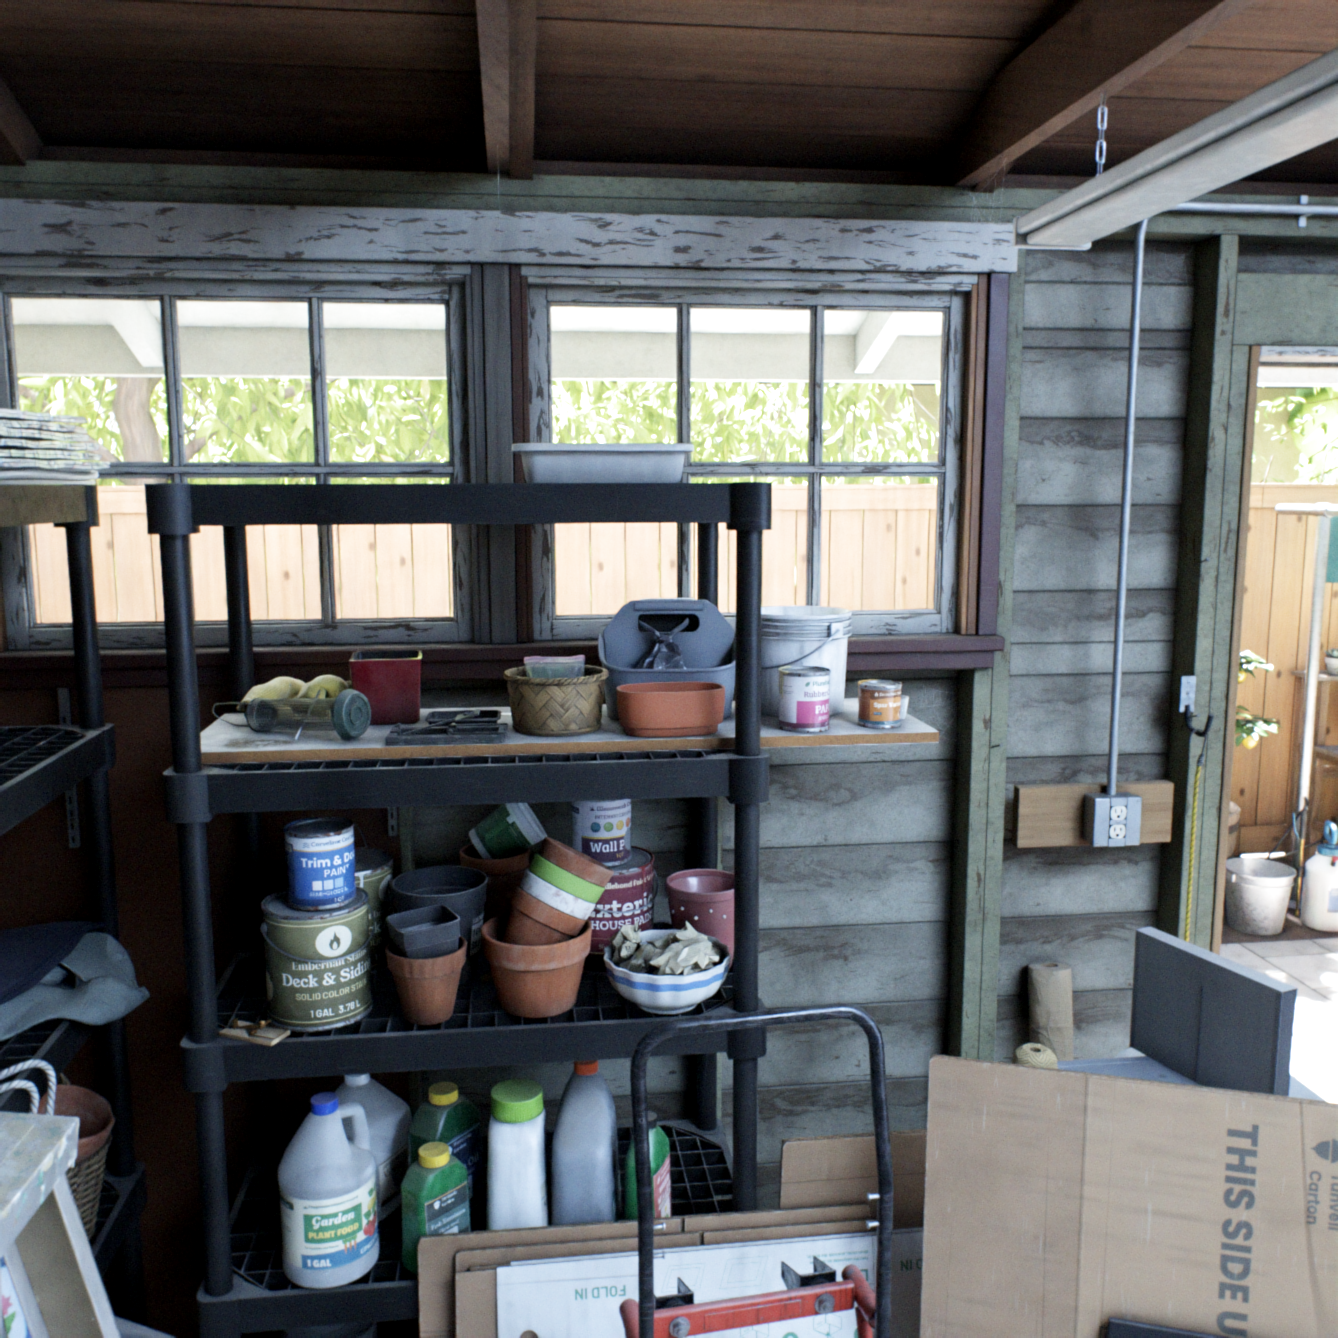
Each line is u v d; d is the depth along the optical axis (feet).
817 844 8.532
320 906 6.374
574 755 6.437
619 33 6.578
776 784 8.431
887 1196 5.382
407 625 7.757
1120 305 8.242
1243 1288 5.771
